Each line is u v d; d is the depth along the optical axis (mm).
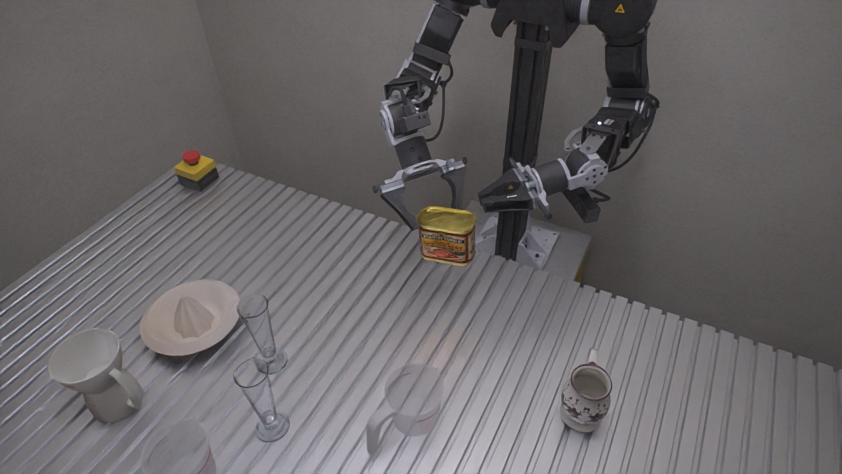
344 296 1134
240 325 1070
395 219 1981
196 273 1171
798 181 1271
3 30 1300
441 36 1106
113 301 1119
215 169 1392
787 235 1363
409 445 889
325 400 951
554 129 1470
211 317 1066
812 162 1232
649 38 1224
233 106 1994
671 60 1232
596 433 898
